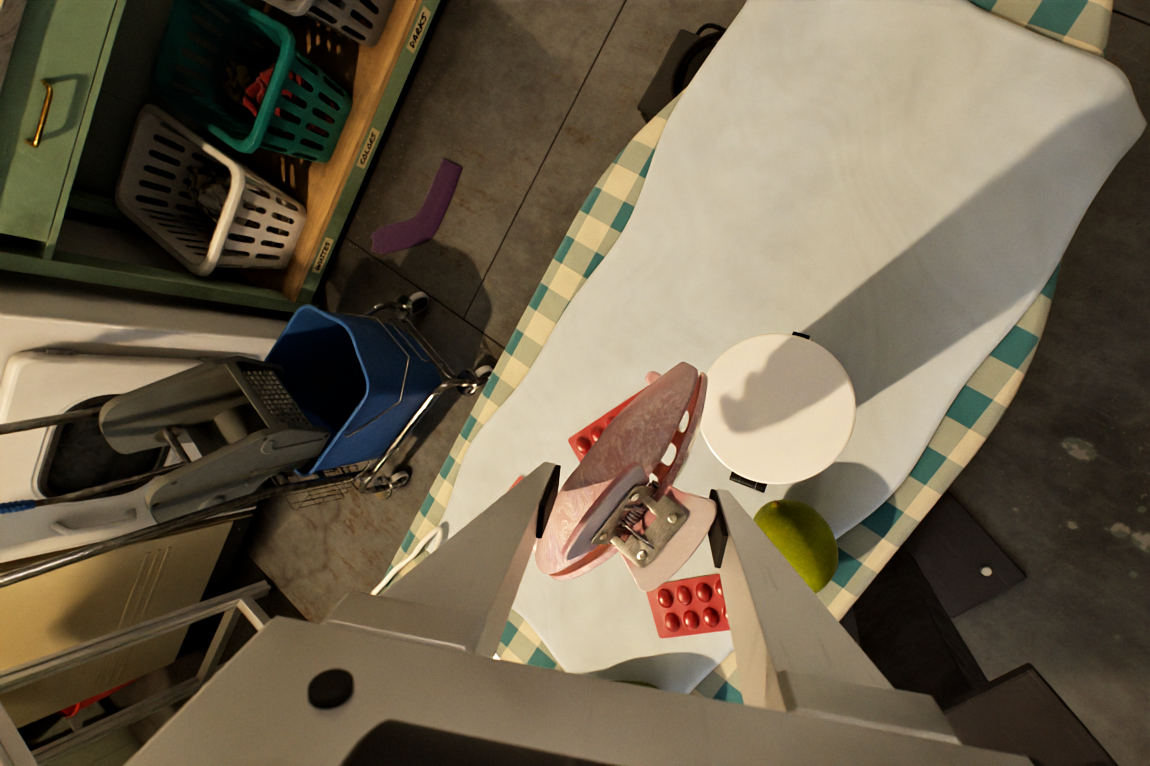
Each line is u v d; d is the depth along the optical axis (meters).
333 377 1.576
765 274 0.437
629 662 0.493
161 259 1.685
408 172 1.669
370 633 0.099
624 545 0.185
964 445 0.387
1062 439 1.054
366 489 1.552
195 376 1.173
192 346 1.413
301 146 1.534
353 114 1.601
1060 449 1.055
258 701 0.075
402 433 1.457
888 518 0.408
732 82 0.442
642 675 0.489
